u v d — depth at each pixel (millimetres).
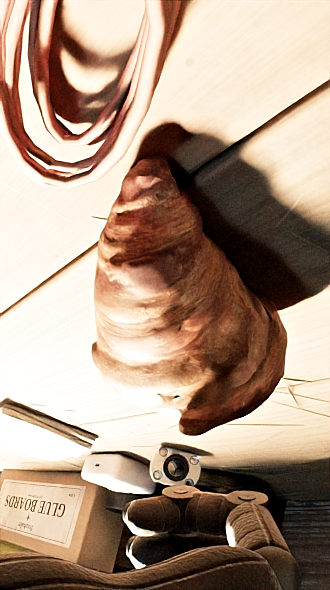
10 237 194
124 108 106
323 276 172
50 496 710
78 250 191
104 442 474
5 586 87
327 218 147
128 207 136
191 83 116
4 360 329
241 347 160
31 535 691
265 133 126
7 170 159
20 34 96
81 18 106
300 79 109
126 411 366
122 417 389
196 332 150
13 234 191
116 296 145
